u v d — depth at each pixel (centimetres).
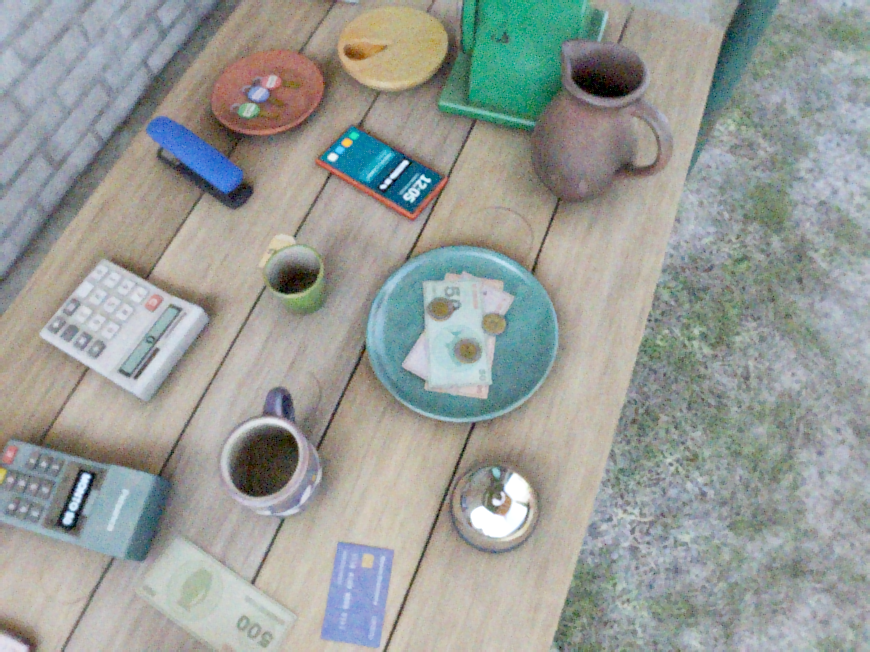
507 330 67.0
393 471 61.6
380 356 65.6
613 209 74.1
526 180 76.2
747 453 151.2
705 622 135.4
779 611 134.8
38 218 181.5
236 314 69.3
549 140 66.8
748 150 190.9
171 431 63.8
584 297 69.3
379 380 63.9
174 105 83.0
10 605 56.8
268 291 70.5
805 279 170.8
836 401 156.1
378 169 76.1
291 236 73.6
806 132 193.7
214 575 57.6
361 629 55.5
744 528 143.7
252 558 58.4
